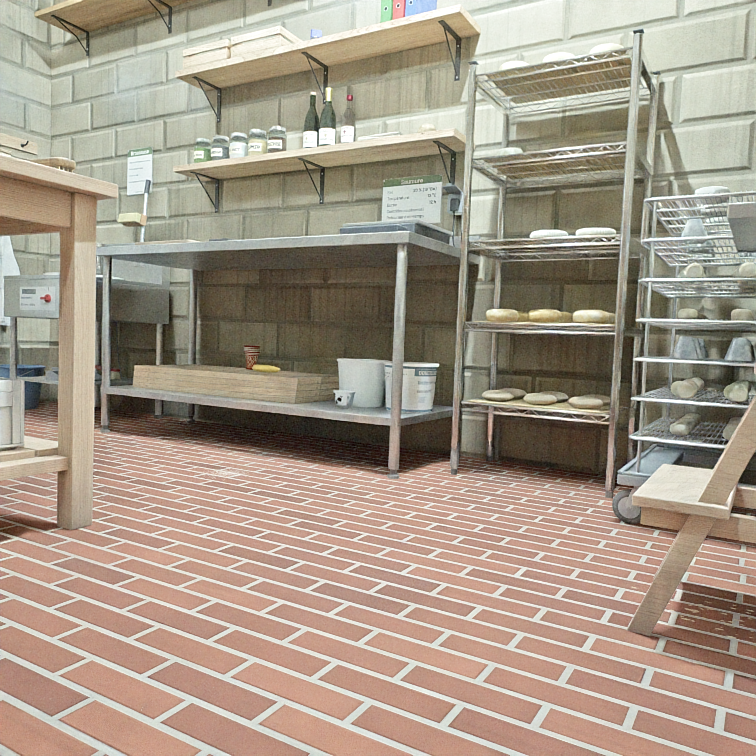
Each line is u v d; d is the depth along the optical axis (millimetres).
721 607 1319
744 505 1356
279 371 3189
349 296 3212
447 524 1832
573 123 2650
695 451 2352
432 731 861
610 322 2441
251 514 1855
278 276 3427
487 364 2866
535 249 2585
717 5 2385
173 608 1209
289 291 3395
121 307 3517
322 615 1203
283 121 3379
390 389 2613
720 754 839
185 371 3054
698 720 913
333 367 3272
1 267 4029
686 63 2440
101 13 3859
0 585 1286
